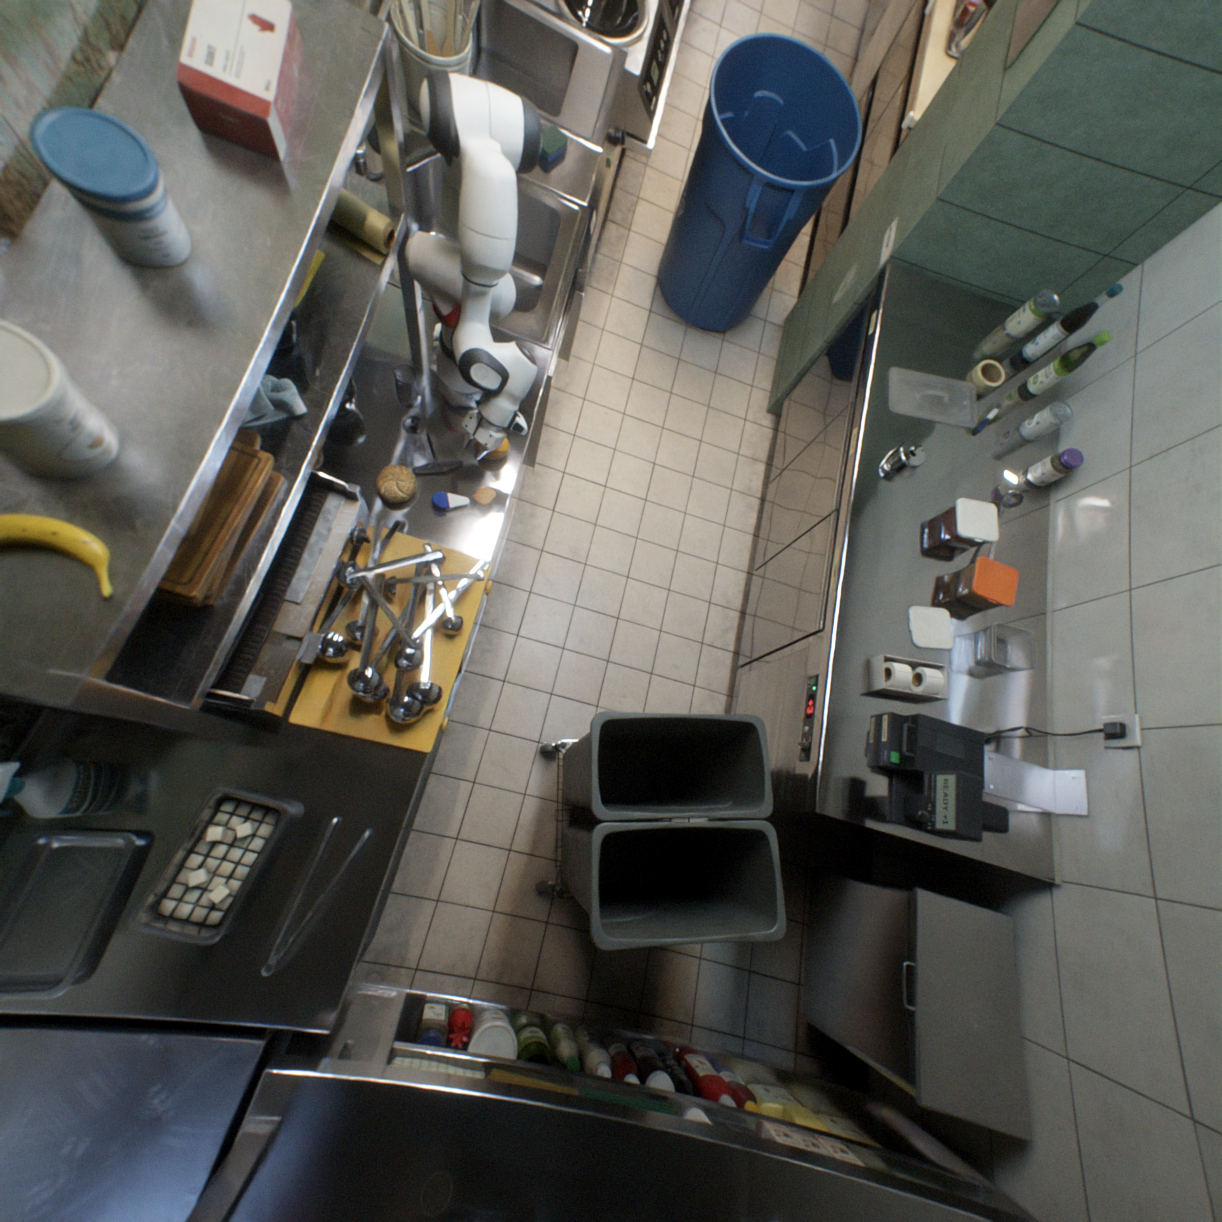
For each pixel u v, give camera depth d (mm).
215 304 1066
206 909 1356
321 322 1450
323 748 1497
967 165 2062
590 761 1631
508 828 2351
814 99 2758
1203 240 2086
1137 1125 1587
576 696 2546
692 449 3010
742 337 3258
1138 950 1640
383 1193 1282
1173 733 1682
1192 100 1888
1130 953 1653
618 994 2298
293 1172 1262
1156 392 2027
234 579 1261
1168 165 2014
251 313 1077
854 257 2667
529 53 2348
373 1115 1304
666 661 2683
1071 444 2240
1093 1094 1673
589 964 2299
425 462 1750
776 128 2890
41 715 1354
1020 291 2387
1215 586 1701
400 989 1945
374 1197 1278
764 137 2915
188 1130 1293
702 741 2109
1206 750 1614
